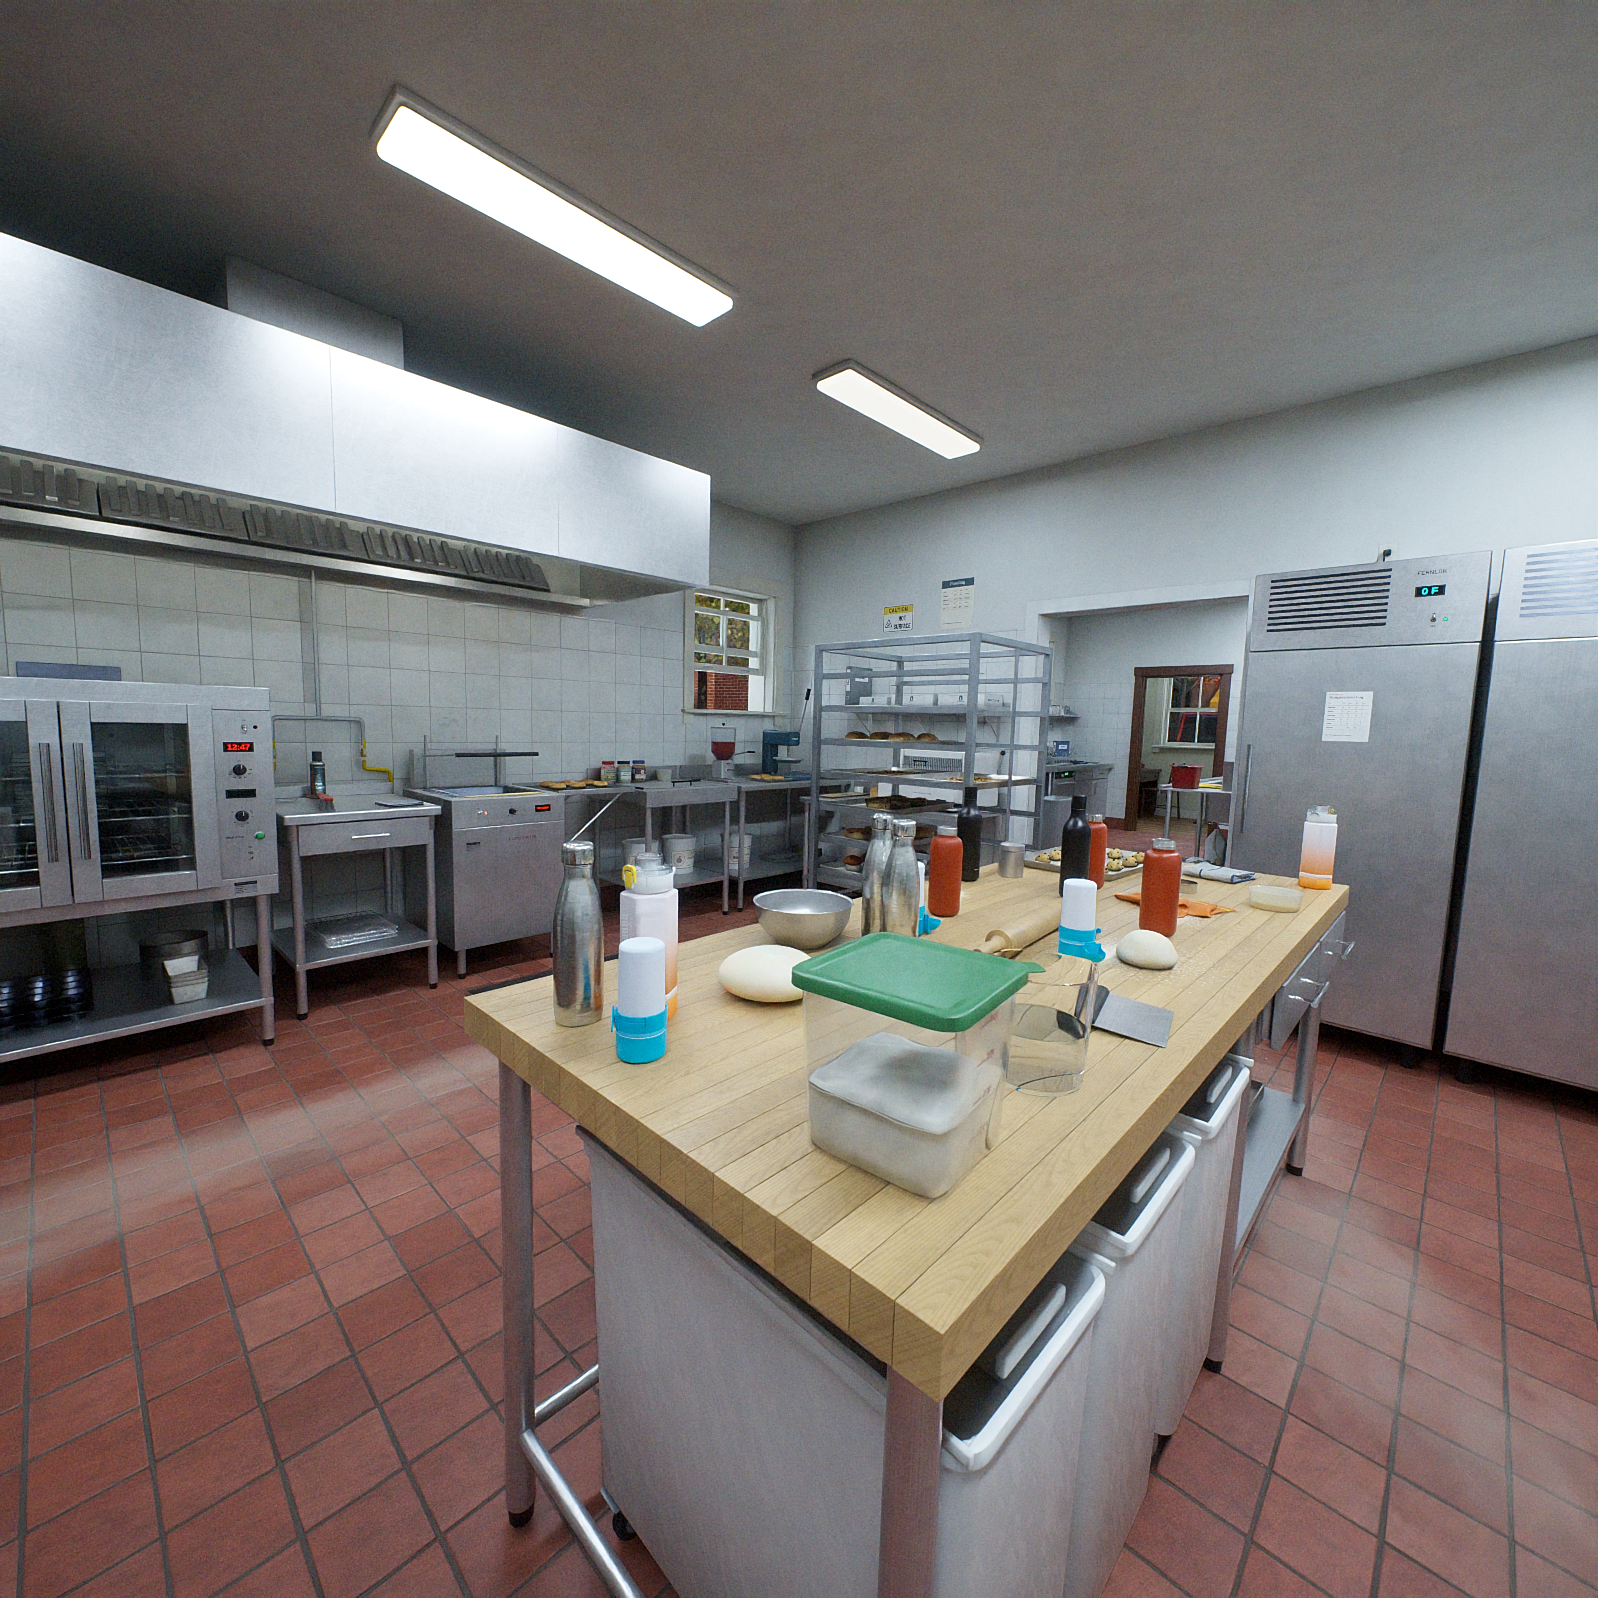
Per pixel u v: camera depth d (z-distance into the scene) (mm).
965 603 4976
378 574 3727
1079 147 2047
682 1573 1003
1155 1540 1187
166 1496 1215
